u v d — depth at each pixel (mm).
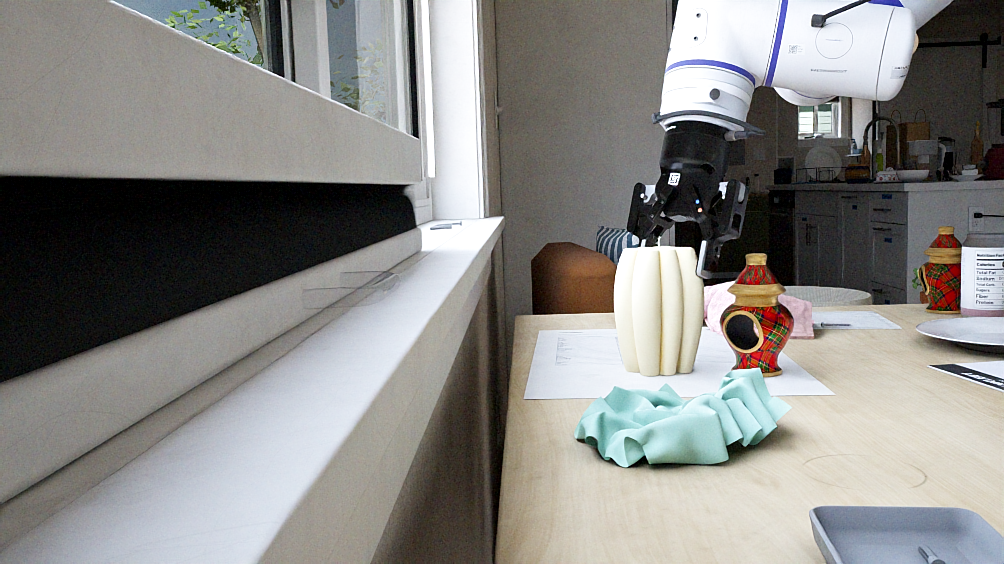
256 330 324
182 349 254
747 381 716
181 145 256
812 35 952
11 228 196
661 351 964
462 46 1667
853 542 500
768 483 615
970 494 581
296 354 320
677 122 984
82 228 210
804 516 553
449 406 973
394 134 677
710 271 951
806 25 953
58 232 207
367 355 314
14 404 171
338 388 262
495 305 2393
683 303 958
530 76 3146
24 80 176
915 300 4228
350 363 300
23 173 178
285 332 373
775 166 8783
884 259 4499
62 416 188
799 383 908
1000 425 736
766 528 536
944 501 570
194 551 145
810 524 540
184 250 270
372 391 258
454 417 1031
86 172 202
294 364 302
